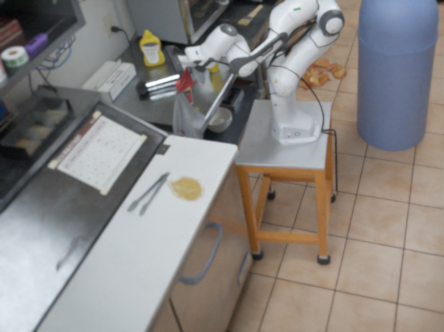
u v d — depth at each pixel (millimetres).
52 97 2022
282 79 2058
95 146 1922
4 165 1733
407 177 3064
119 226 1741
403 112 3048
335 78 3878
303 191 3010
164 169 1943
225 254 2102
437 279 2531
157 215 1771
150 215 1773
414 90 2969
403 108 3029
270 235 2526
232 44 1982
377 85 2973
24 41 1617
